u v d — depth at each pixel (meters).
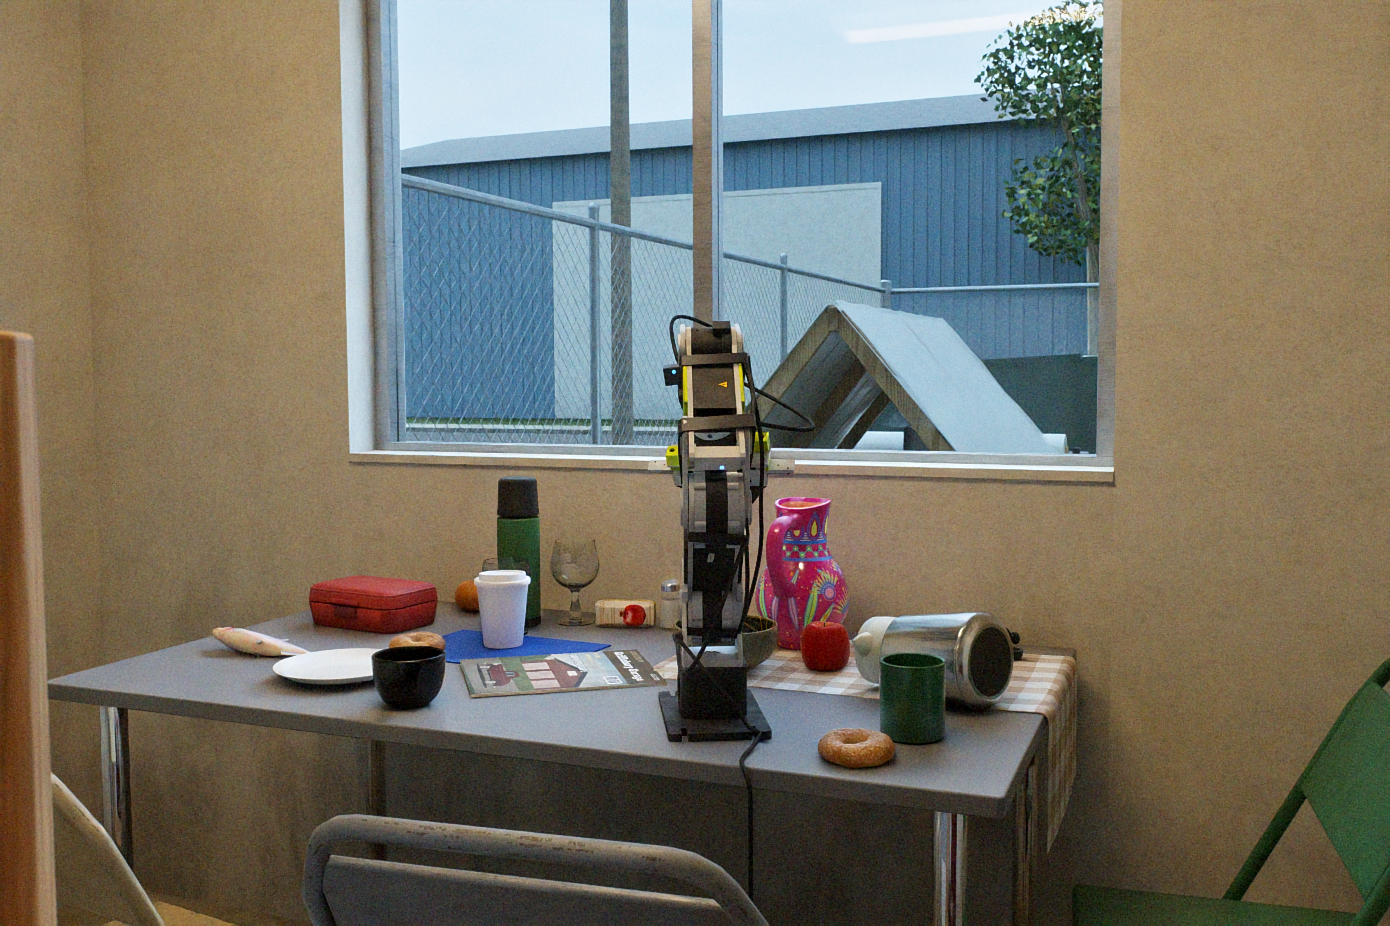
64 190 2.804
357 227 2.640
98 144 2.837
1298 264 1.941
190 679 1.895
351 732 1.673
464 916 1.101
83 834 1.261
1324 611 1.958
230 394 2.740
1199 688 2.033
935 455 2.261
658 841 2.418
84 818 1.261
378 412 2.706
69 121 2.813
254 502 2.734
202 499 2.789
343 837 1.073
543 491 2.464
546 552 2.470
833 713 1.688
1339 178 1.912
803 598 2.020
